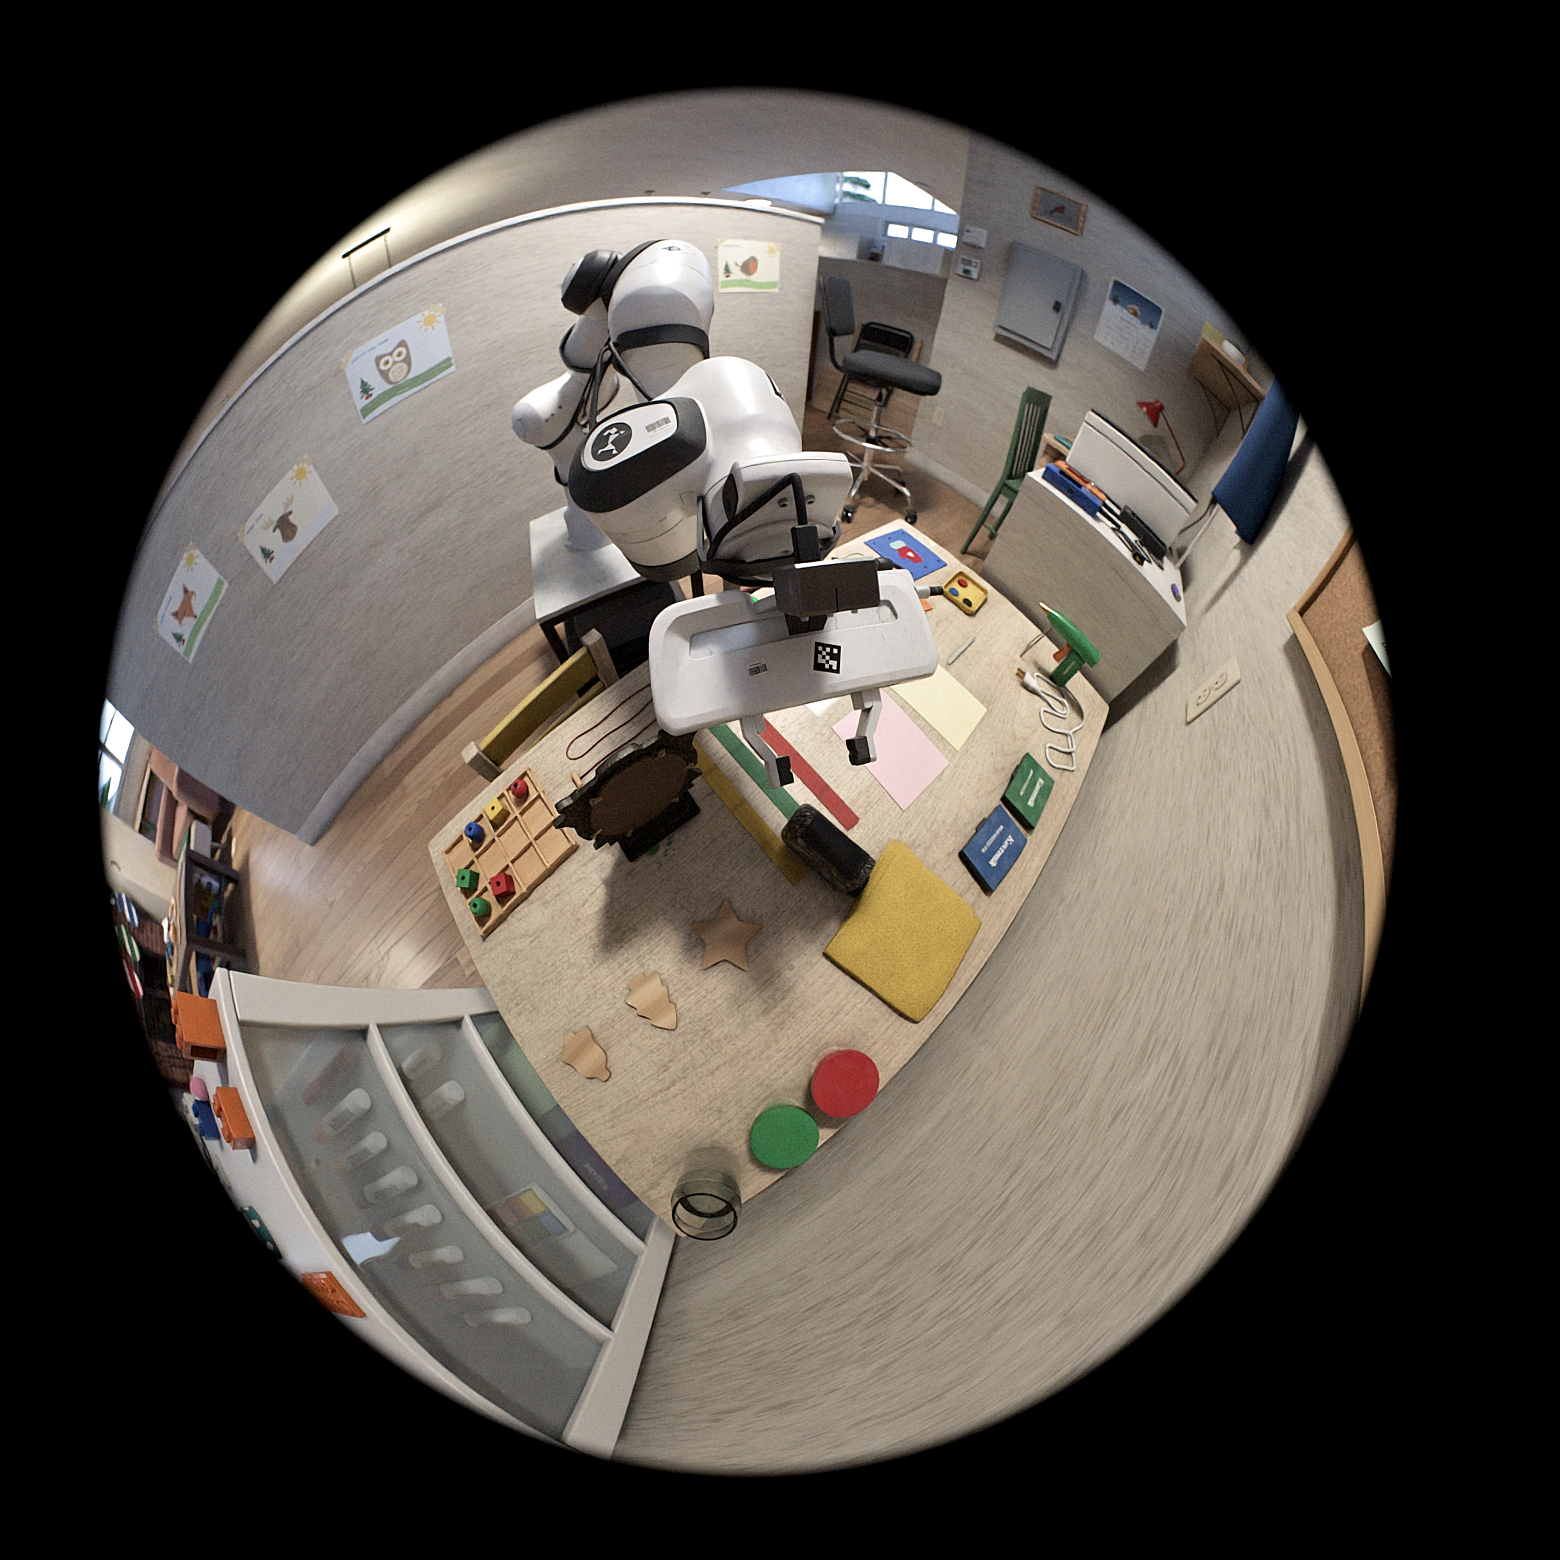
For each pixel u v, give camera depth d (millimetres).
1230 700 205
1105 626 486
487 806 422
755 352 934
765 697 234
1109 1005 196
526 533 1003
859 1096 293
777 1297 149
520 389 617
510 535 964
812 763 481
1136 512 441
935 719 509
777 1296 150
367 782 1028
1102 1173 85
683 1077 342
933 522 1617
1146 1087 106
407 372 343
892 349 1591
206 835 620
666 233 384
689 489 224
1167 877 217
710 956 389
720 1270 214
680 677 227
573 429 500
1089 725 523
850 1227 202
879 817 456
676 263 159
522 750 1083
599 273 180
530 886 406
